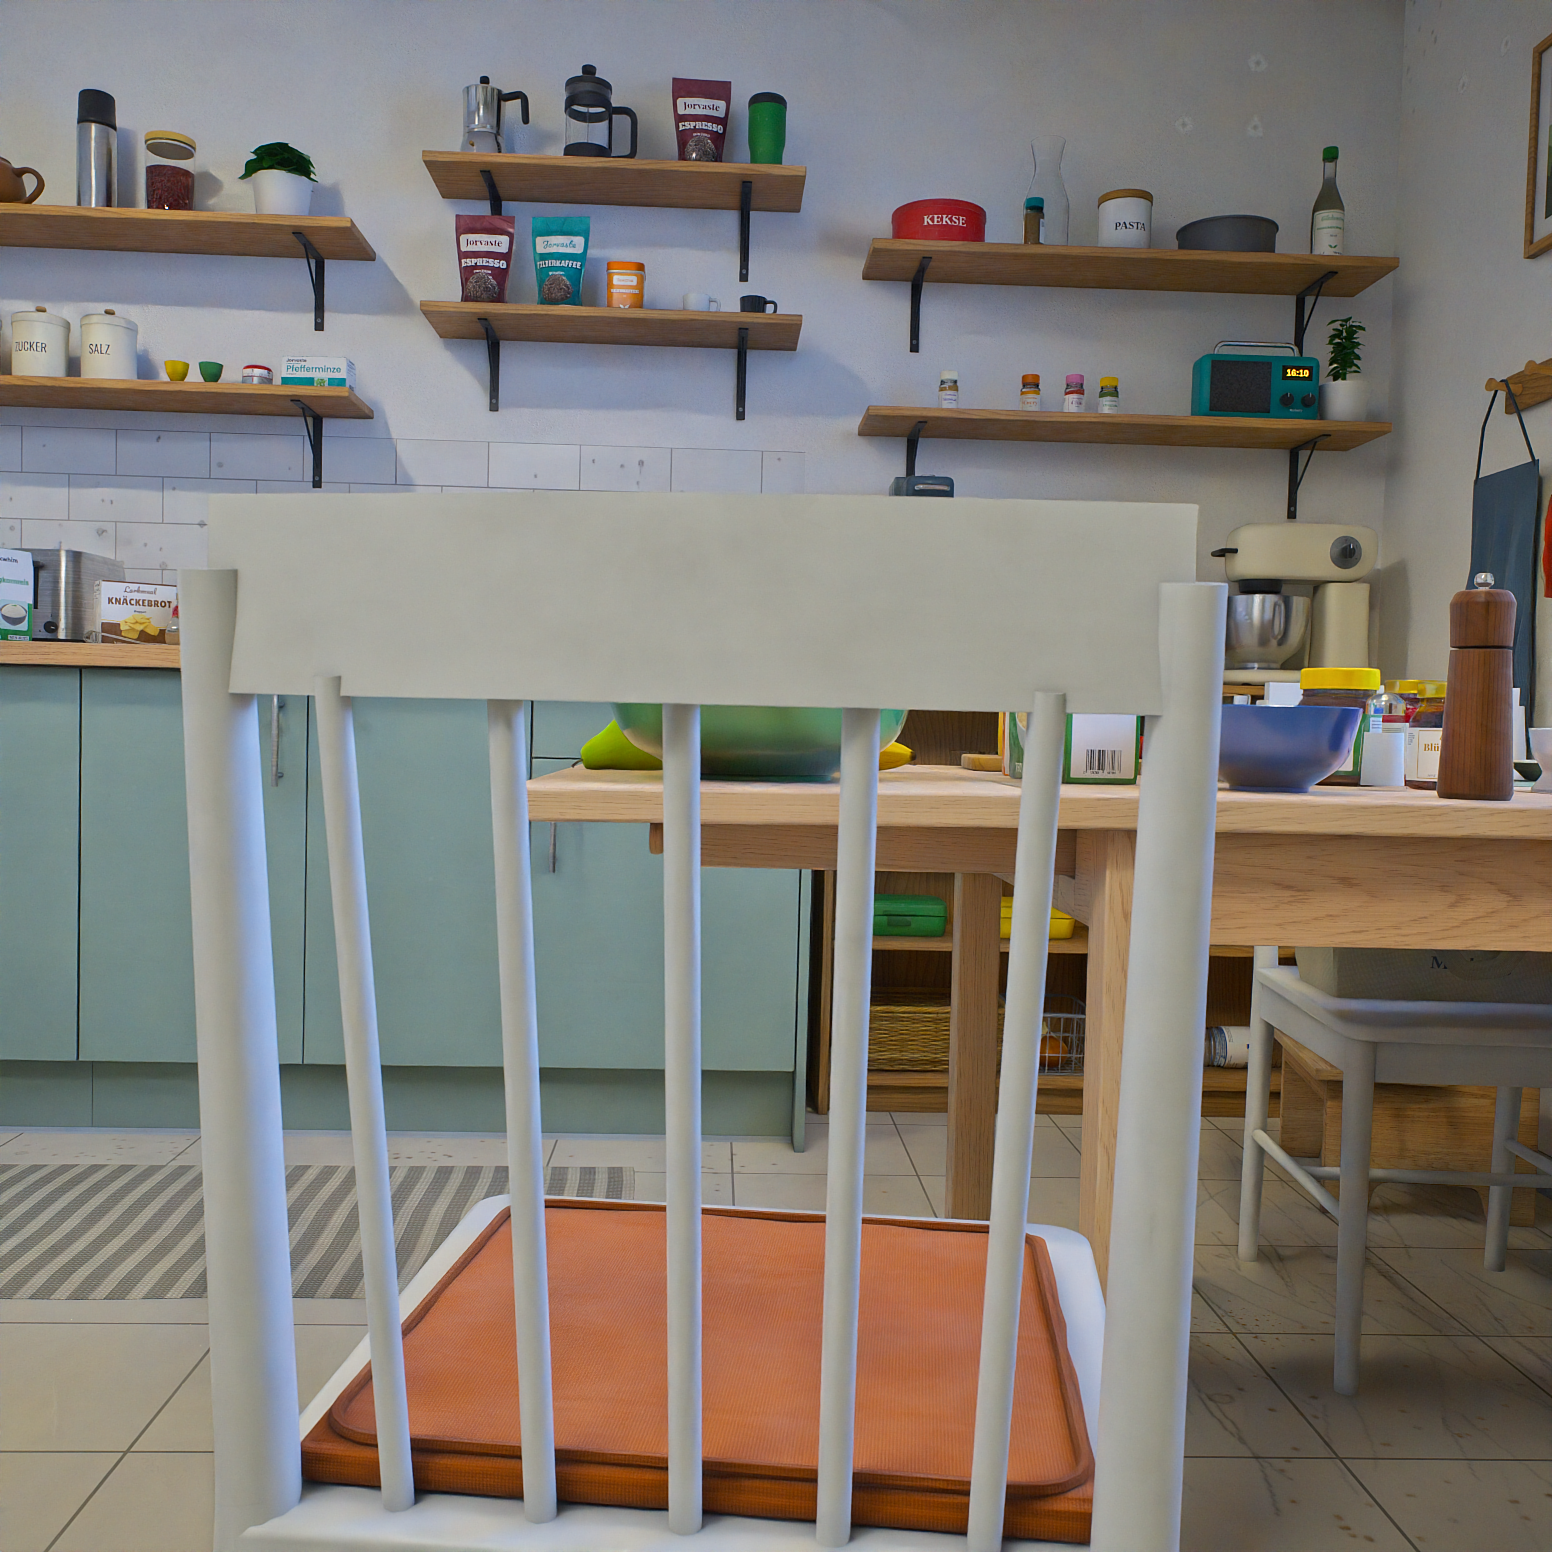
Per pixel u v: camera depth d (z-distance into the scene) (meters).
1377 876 1.125
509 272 3.178
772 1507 0.619
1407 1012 1.825
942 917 3.041
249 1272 0.596
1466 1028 1.742
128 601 2.746
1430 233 3.087
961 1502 0.612
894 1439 0.655
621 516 0.527
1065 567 0.523
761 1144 2.756
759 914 2.688
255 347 3.163
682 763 0.541
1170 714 0.523
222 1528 0.614
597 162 2.958
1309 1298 2.070
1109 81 3.212
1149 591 0.523
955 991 1.765
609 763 1.427
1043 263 3.061
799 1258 0.874
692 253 3.191
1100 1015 1.110
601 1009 2.684
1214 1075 3.069
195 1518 1.436
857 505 0.522
